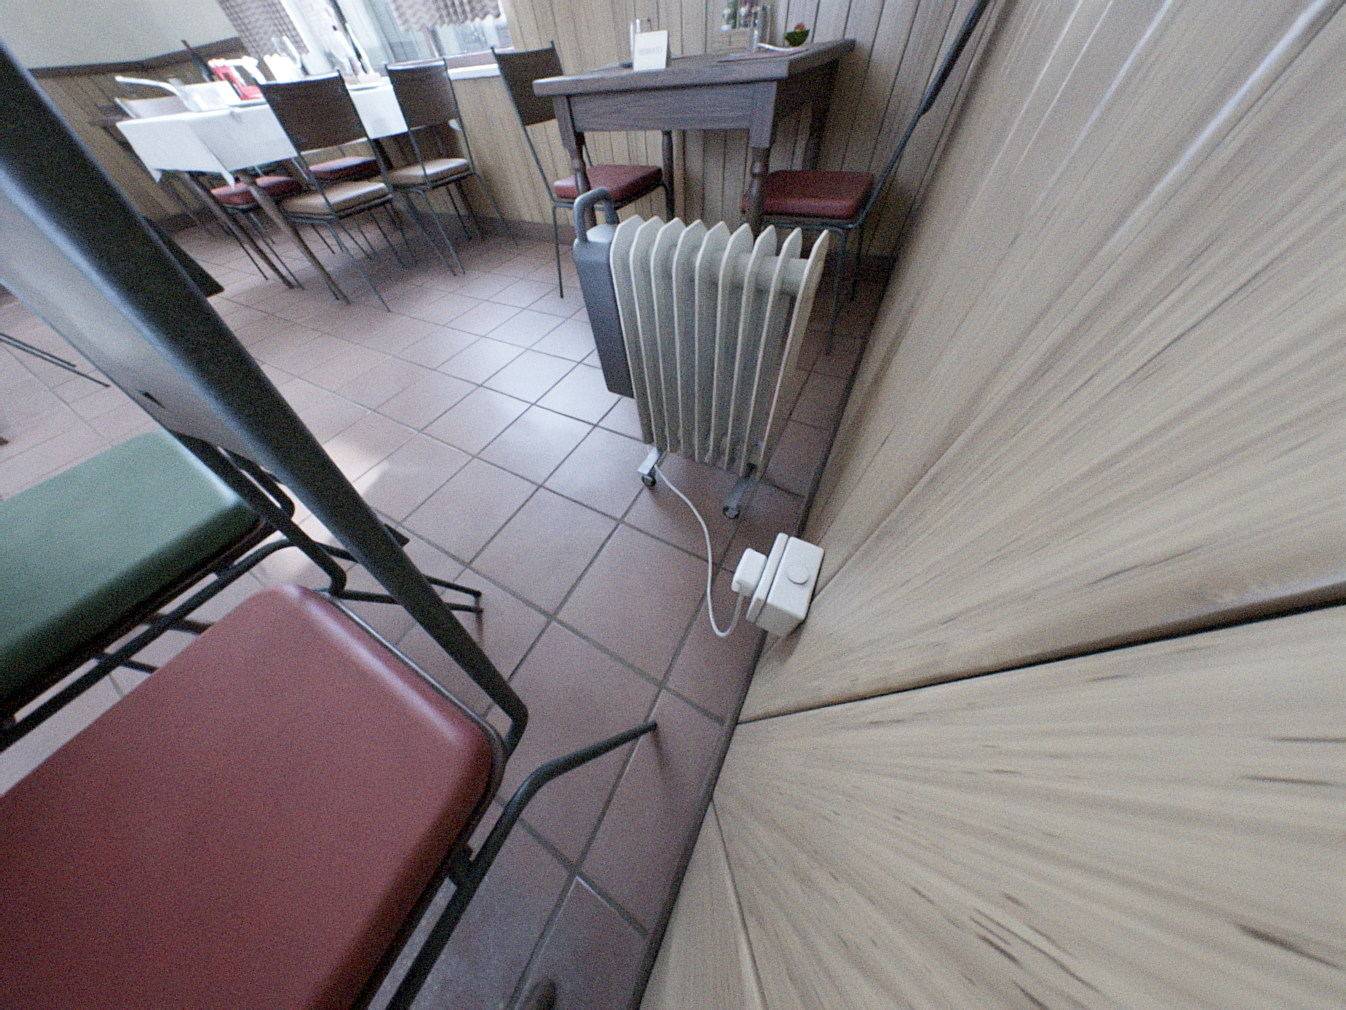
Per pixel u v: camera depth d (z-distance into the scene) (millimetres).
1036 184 169
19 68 63
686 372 701
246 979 213
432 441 1202
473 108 1959
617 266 579
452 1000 480
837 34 1195
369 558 147
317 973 213
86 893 242
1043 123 197
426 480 1090
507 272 2103
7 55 62
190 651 343
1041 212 149
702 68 837
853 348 1349
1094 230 105
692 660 718
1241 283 57
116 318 182
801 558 351
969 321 188
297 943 221
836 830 117
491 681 257
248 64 1730
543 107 1417
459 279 2090
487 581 863
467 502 1022
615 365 757
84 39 2765
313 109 1380
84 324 211
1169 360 65
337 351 1652
